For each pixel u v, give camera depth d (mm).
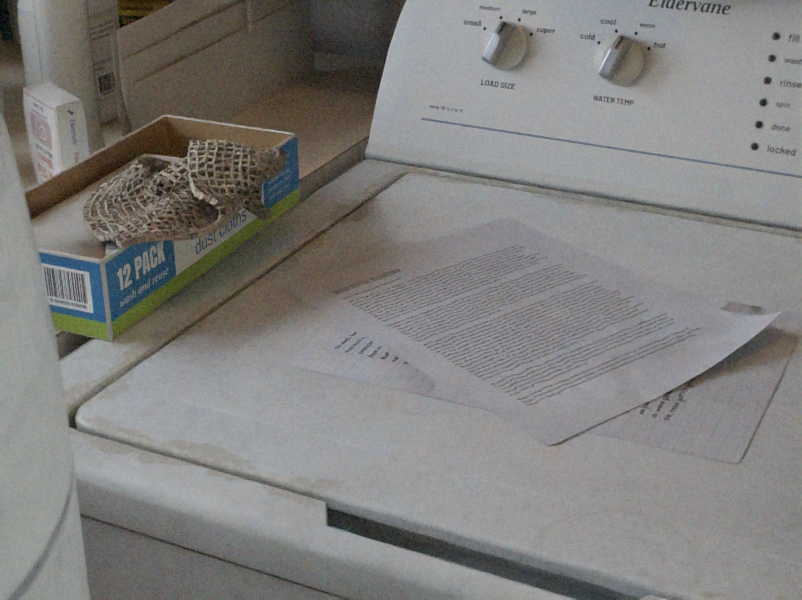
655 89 1191
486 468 835
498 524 787
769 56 1151
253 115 1416
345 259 1103
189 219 1025
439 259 1092
